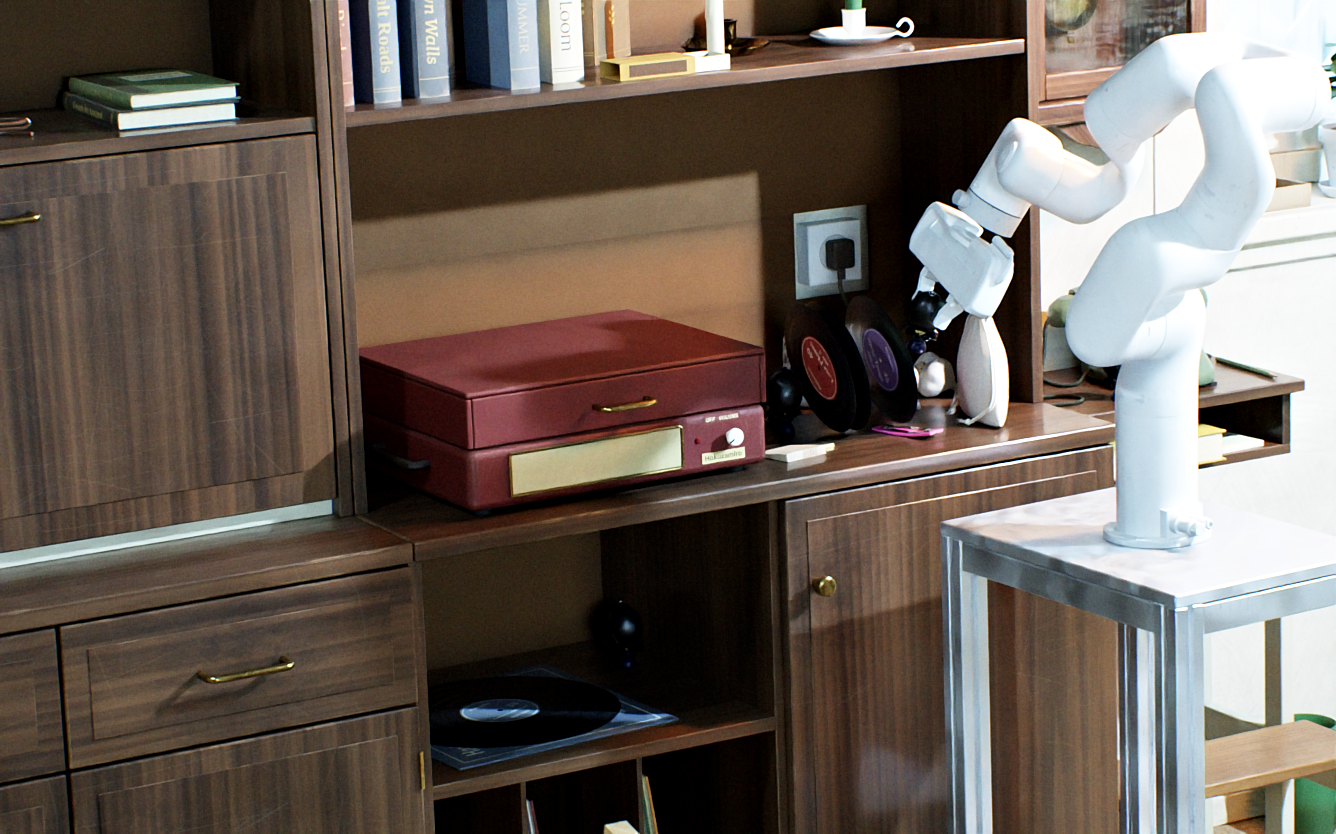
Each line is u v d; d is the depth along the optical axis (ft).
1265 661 17.391
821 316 15.595
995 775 15.732
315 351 14.408
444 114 14.519
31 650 13.479
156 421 14.125
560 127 15.899
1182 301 14.194
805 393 15.848
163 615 13.712
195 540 14.314
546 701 15.479
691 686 15.665
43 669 13.515
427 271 15.704
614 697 15.501
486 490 14.462
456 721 15.251
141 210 13.947
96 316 13.932
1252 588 13.849
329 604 14.042
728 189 16.365
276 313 14.293
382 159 15.511
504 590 16.157
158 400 14.114
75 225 13.828
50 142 13.801
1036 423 15.768
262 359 14.297
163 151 13.957
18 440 13.865
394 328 15.674
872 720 15.369
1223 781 16.538
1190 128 17.663
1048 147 14.641
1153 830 15.555
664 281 16.285
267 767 14.027
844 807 15.375
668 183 16.209
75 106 14.478
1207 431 16.922
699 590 15.624
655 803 16.244
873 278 16.822
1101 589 14.029
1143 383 14.261
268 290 14.259
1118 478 14.415
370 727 14.220
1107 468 15.749
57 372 13.894
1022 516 14.866
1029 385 16.148
